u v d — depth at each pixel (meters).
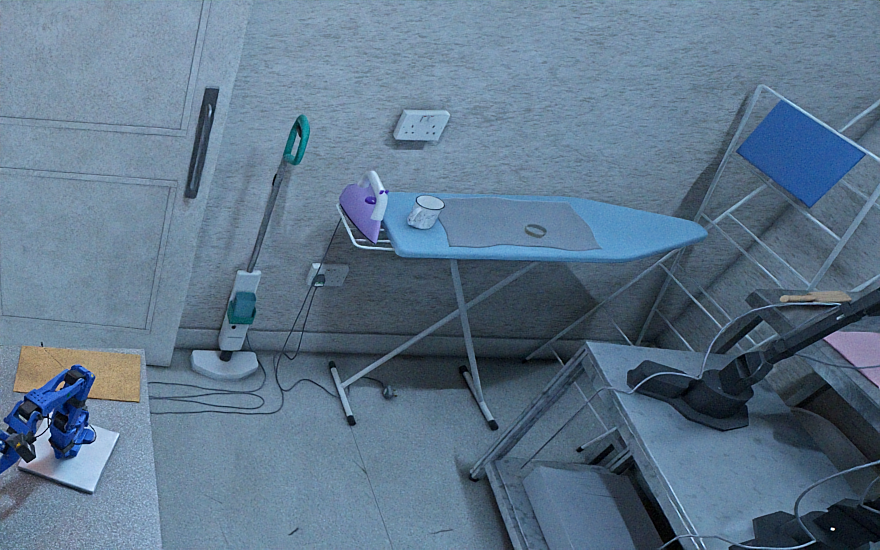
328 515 2.500
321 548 2.408
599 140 2.268
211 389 2.915
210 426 2.781
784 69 2.073
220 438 2.739
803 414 2.258
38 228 2.520
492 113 2.209
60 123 2.186
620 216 2.242
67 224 2.488
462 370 2.983
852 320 1.590
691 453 1.779
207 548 2.404
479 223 2.207
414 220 2.172
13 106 2.167
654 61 2.068
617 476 2.319
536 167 2.352
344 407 2.837
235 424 2.789
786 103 2.004
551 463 2.481
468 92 2.159
